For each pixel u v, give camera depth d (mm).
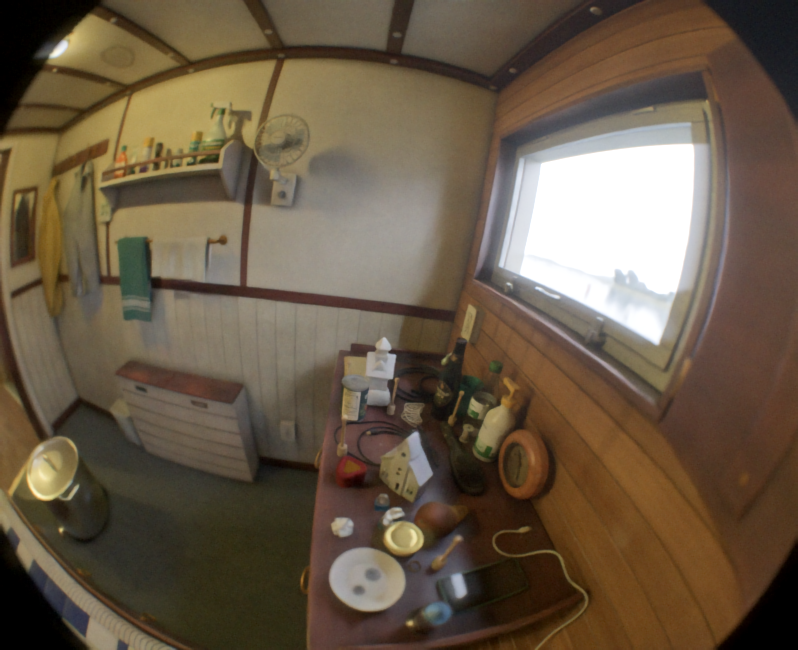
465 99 789
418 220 963
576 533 331
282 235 919
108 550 412
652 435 255
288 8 348
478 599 271
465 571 322
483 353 834
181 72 510
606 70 273
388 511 412
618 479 292
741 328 104
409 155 865
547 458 434
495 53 541
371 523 404
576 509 354
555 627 249
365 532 384
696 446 132
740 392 95
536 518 435
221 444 1071
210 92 625
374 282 1033
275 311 1025
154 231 805
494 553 362
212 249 890
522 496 443
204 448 1072
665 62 131
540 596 268
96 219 688
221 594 576
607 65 264
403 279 1042
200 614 438
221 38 408
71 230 562
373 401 723
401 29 487
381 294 1054
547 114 424
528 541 383
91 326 874
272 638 478
